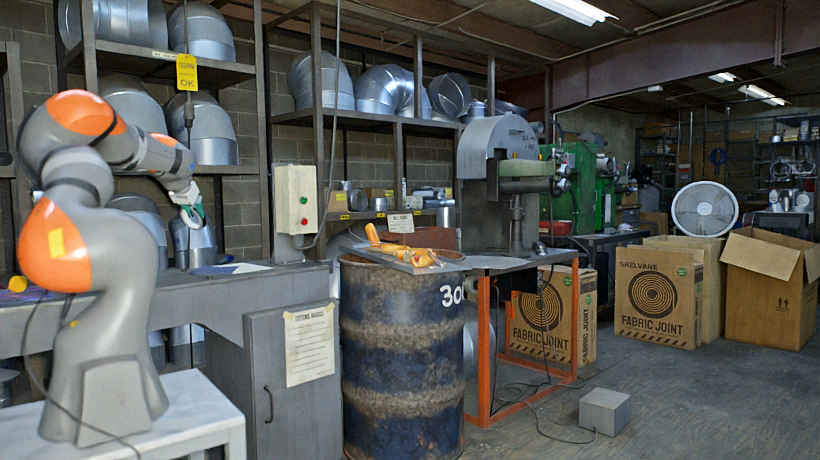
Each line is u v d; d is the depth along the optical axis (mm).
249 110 4104
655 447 2304
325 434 2059
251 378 1842
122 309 1042
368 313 2078
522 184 2717
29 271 962
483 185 3070
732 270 3828
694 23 4777
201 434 1035
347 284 2152
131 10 2881
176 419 1073
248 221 4143
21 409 1132
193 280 1774
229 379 1984
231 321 1832
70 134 1231
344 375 2235
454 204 4688
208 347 2118
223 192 3990
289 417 1940
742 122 9804
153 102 3037
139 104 2938
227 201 4015
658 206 8346
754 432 2432
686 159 8501
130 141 1408
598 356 3544
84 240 984
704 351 3623
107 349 1015
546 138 5665
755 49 4444
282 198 2061
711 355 3536
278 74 4263
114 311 1036
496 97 6158
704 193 4338
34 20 3124
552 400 2824
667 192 9702
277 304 1956
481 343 2478
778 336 3644
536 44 5458
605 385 3027
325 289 2104
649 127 8927
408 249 2132
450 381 2158
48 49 3178
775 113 9443
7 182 3028
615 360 3458
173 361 3187
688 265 3612
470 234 3009
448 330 2116
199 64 3040
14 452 945
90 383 956
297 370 1954
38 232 969
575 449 2295
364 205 4135
